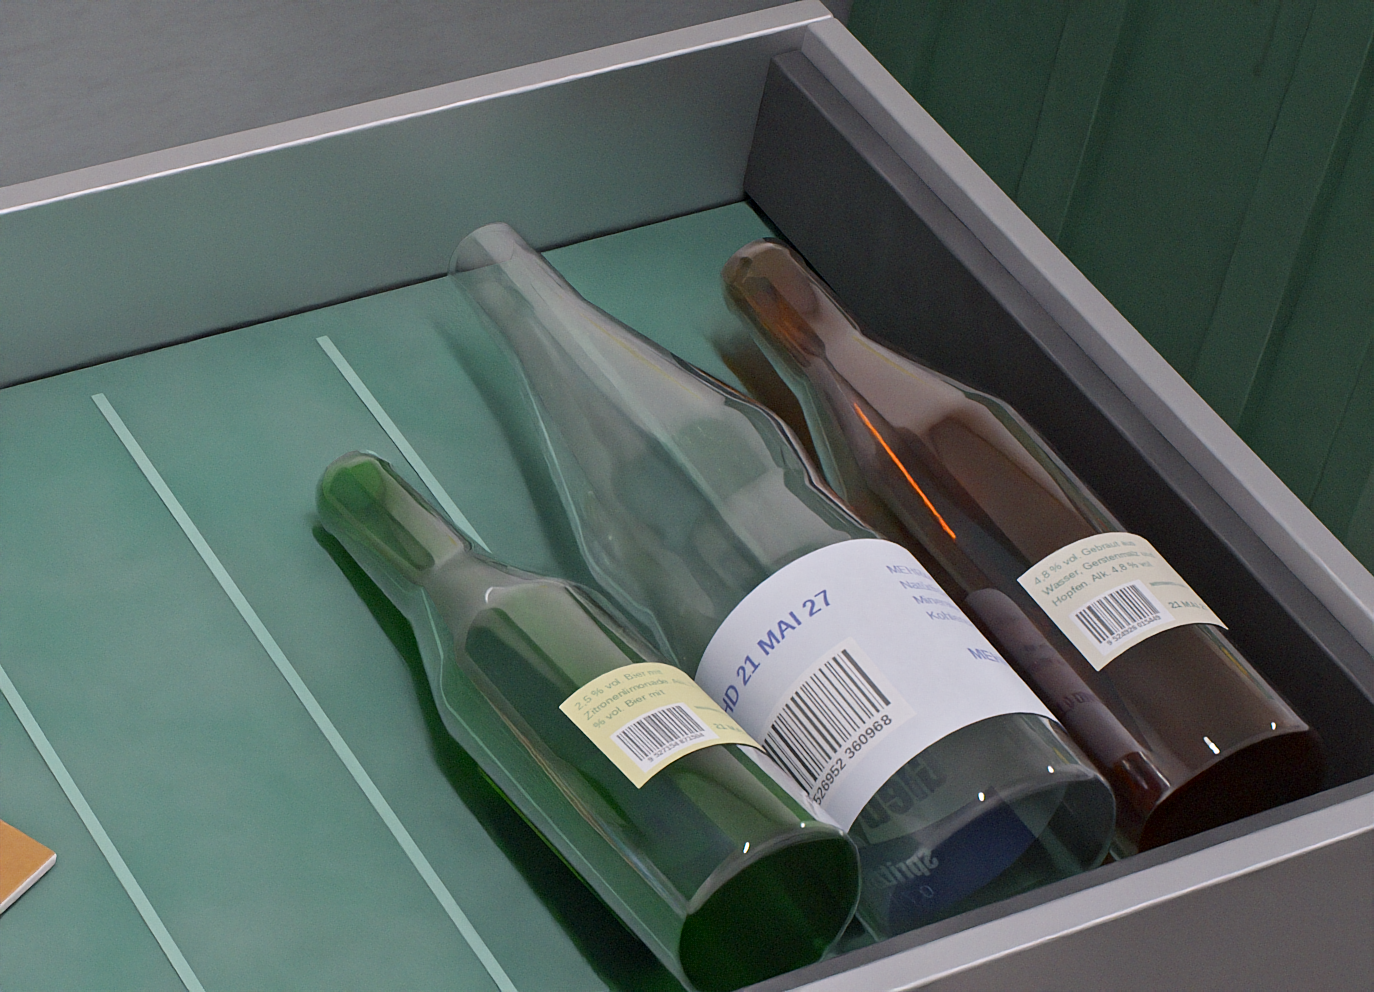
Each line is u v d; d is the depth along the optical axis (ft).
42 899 3.728
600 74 4.332
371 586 4.065
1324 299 8.289
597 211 4.475
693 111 4.437
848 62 4.378
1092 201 8.910
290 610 4.030
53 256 4.143
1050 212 8.975
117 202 4.134
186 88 8.968
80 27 8.708
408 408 4.264
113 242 4.169
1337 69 7.999
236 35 8.930
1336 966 3.760
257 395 4.258
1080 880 3.584
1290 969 3.722
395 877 3.786
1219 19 8.363
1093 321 4.097
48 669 3.942
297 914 3.742
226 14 8.875
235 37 8.933
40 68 8.734
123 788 3.837
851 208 4.364
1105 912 3.513
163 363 4.281
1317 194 8.153
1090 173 8.873
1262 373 8.485
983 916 3.543
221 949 3.704
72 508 4.109
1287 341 8.429
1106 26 8.626
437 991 3.690
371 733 3.917
